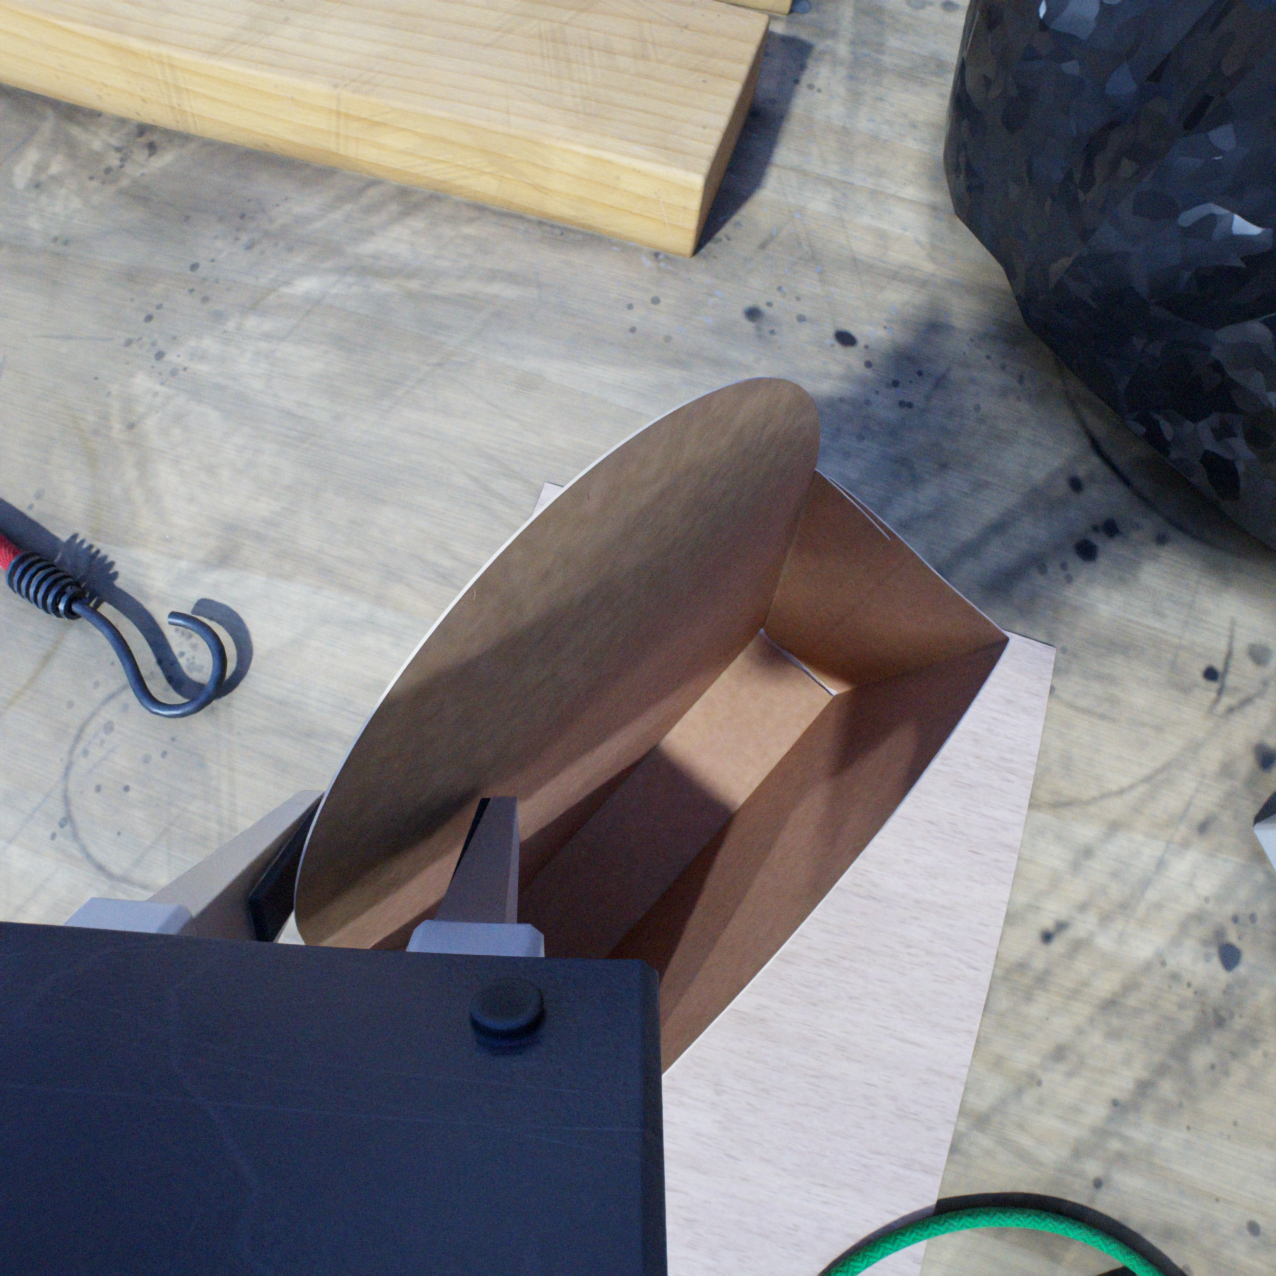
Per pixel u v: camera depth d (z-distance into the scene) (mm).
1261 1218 197
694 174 236
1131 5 175
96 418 254
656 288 269
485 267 271
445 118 243
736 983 148
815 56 302
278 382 258
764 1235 195
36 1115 51
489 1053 58
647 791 224
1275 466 204
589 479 97
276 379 258
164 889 100
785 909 157
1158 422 225
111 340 262
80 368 260
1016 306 271
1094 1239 191
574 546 106
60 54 267
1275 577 246
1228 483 220
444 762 118
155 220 276
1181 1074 206
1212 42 166
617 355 262
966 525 248
